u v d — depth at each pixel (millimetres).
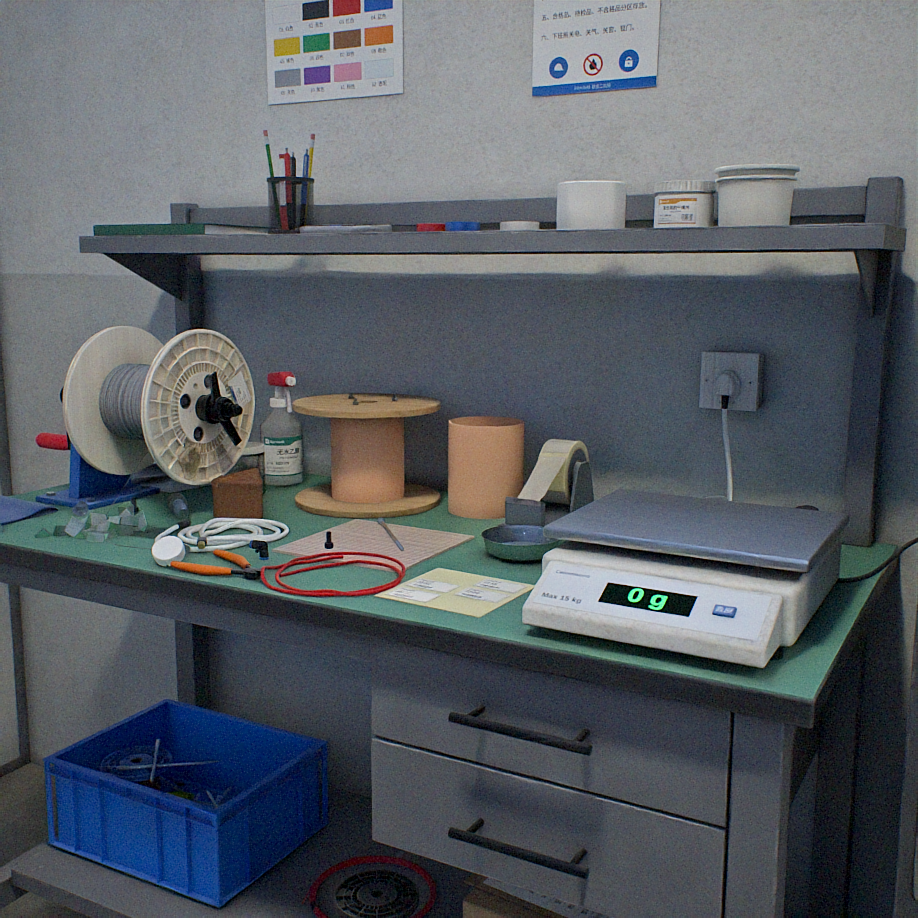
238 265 2058
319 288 1972
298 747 1942
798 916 1705
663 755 1095
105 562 1425
